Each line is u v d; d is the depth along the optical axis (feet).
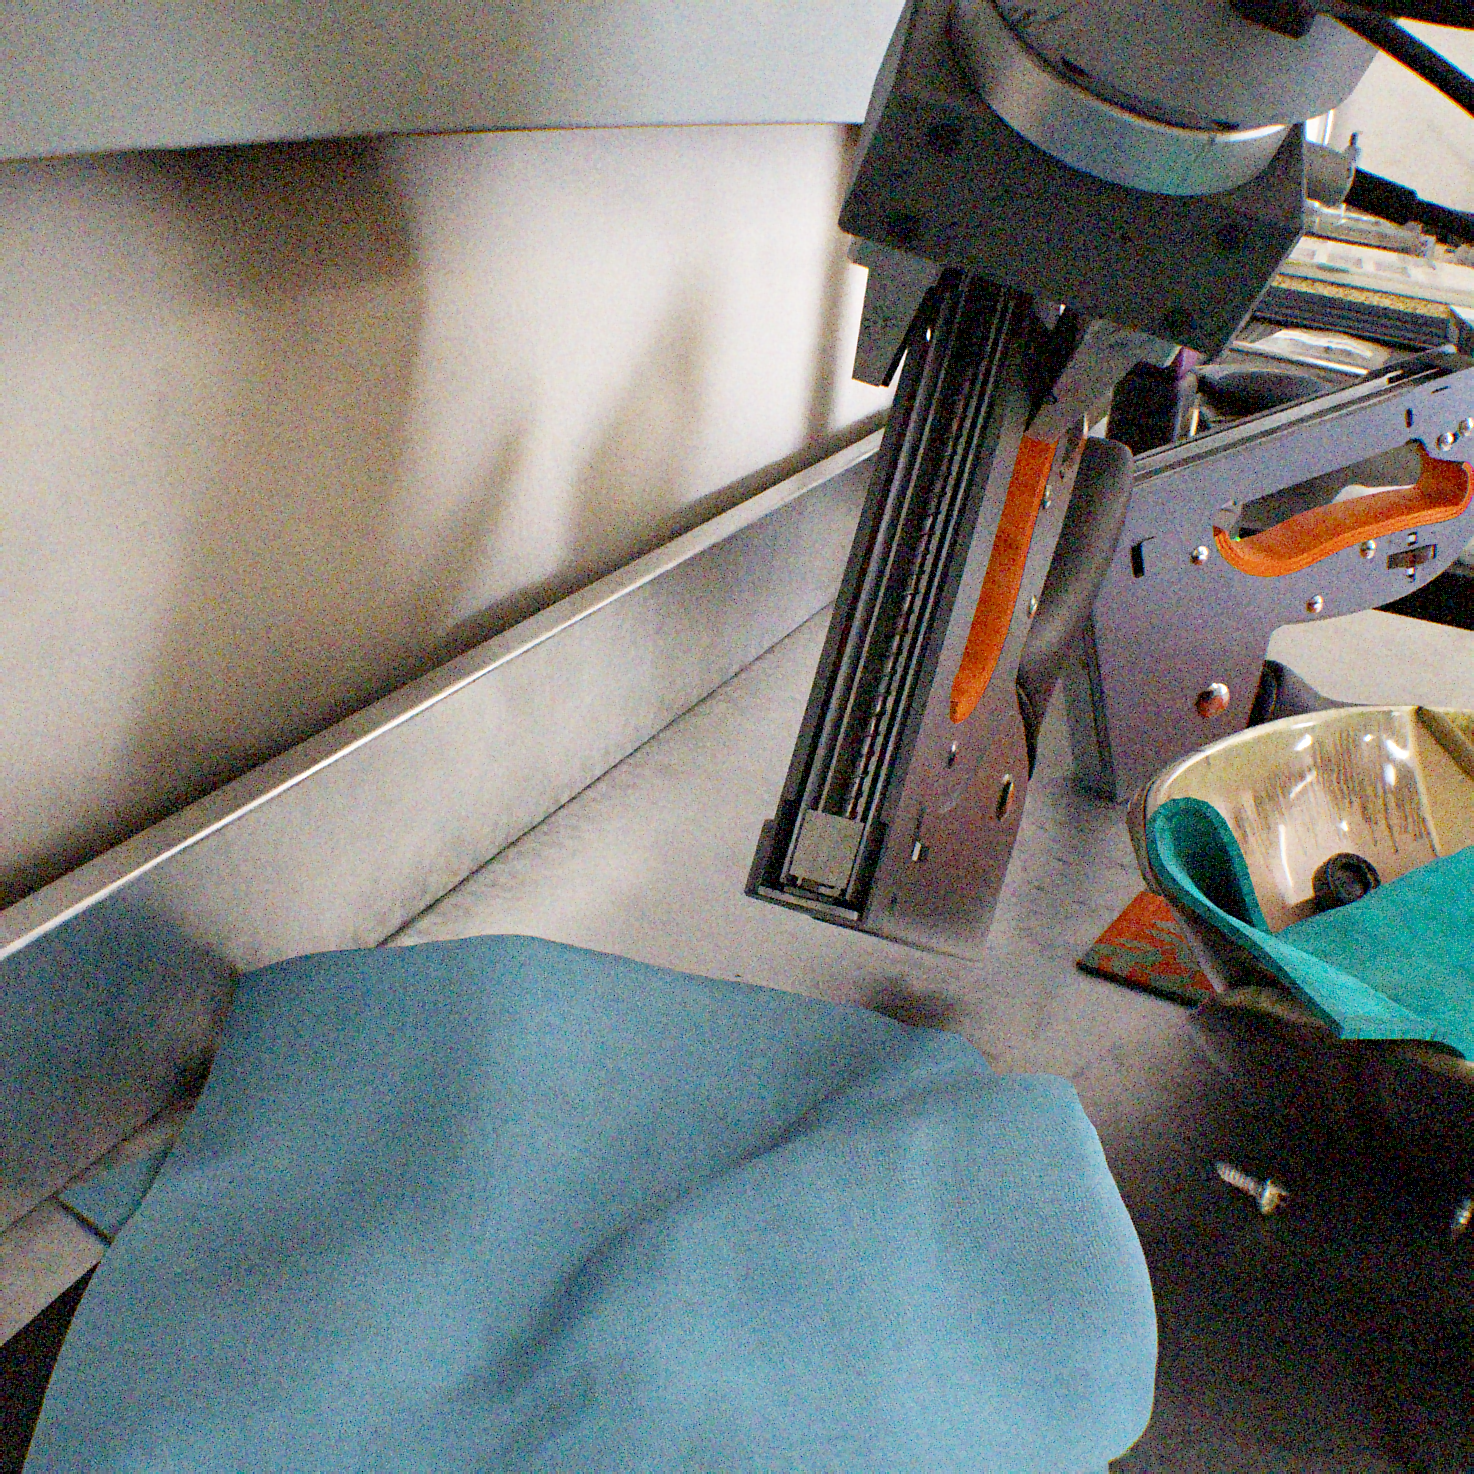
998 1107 1.067
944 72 1.101
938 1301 1.036
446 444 1.661
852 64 2.108
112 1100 1.225
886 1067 1.227
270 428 1.392
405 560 1.640
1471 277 7.297
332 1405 1.011
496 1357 1.064
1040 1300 1.038
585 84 1.492
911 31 1.118
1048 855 1.884
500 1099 1.192
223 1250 1.130
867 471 2.638
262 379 1.366
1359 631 2.796
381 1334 1.062
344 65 1.164
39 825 1.233
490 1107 1.189
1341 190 1.166
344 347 1.463
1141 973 1.645
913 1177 1.049
